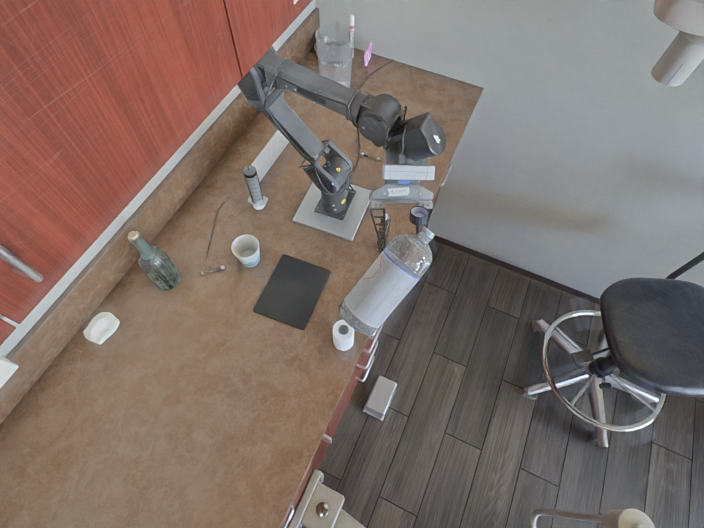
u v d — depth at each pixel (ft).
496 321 6.286
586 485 5.250
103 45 1.240
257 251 3.184
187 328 3.069
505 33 3.870
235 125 3.877
